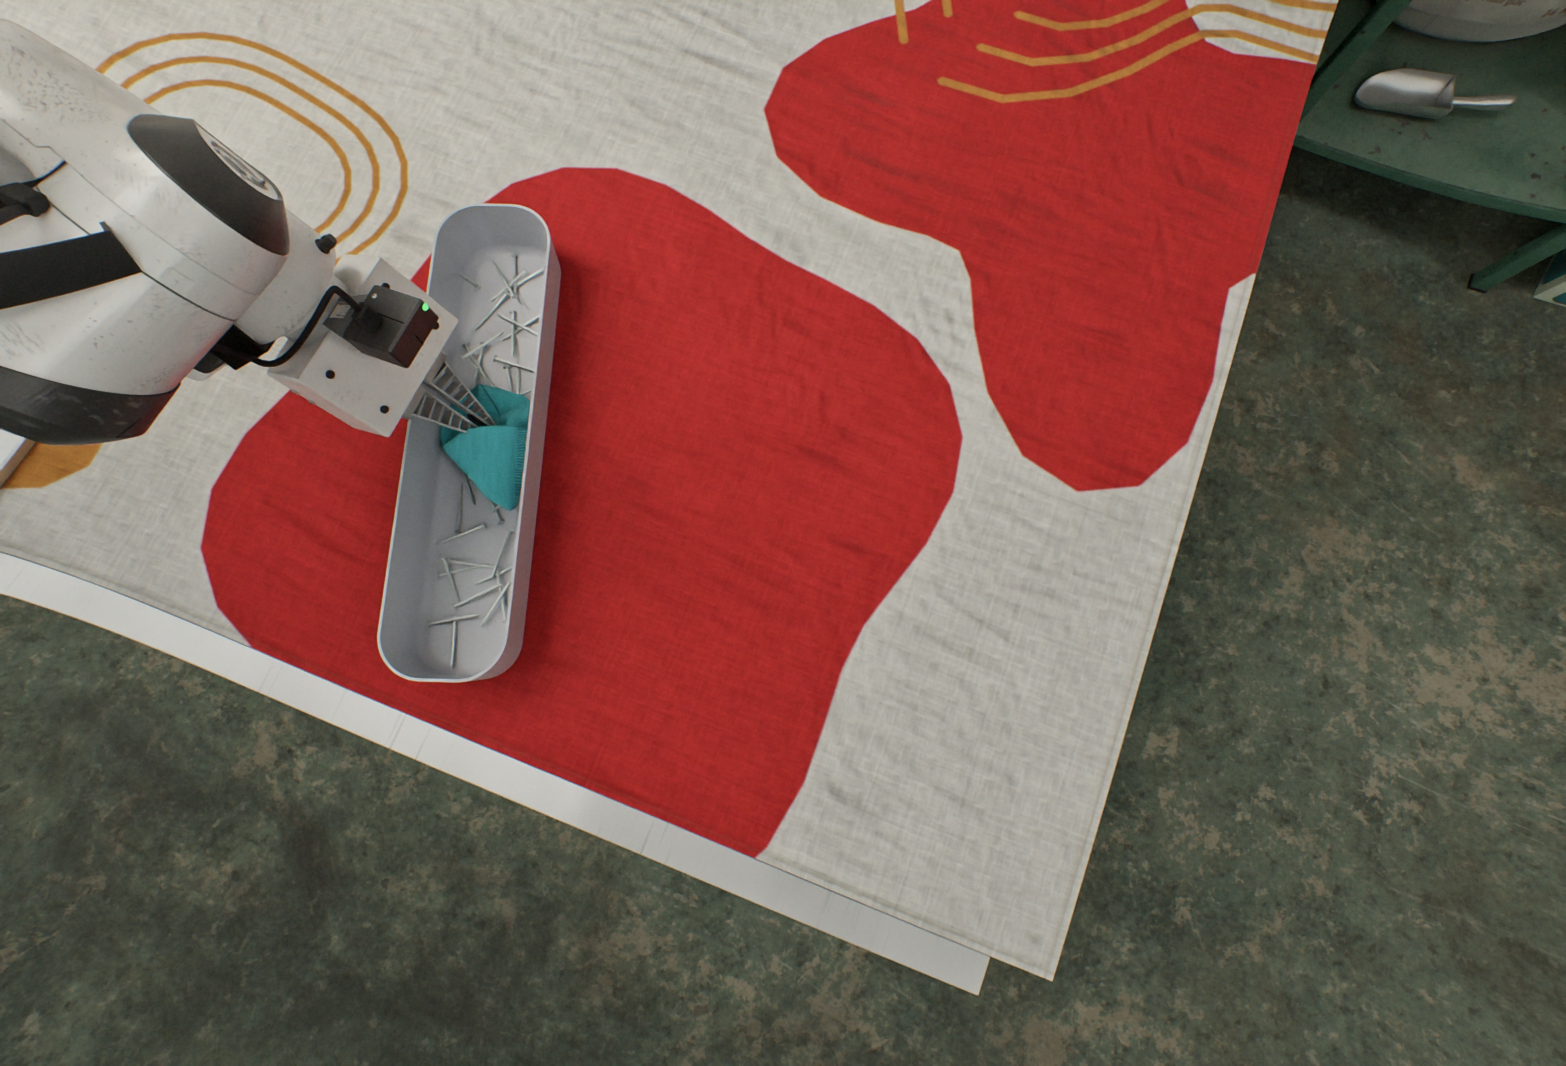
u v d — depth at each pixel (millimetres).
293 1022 1440
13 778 1529
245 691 1563
